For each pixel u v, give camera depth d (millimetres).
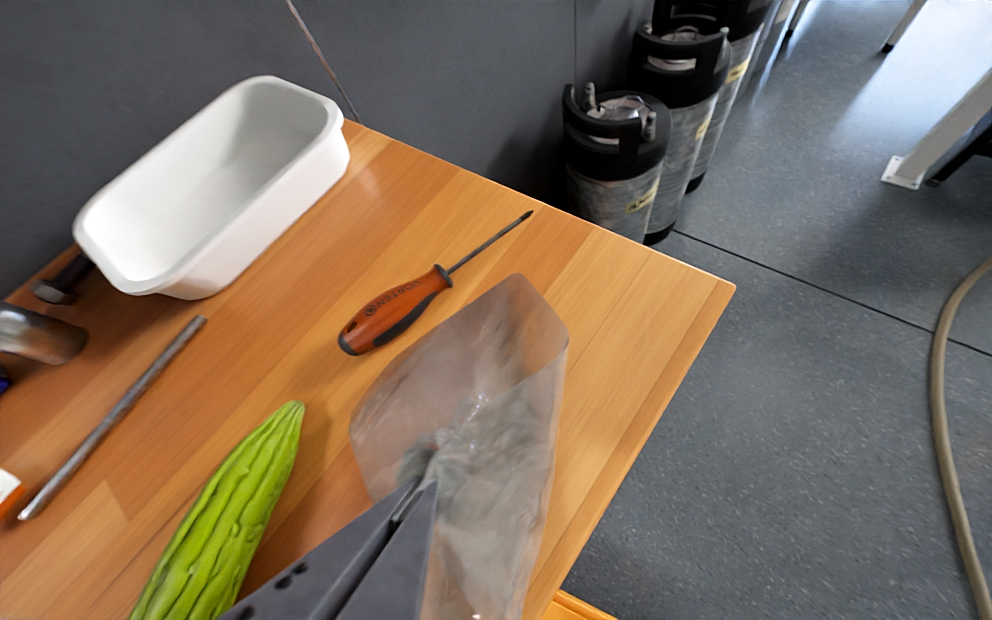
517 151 808
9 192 294
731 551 863
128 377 254
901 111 1296
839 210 1180
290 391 224
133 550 200
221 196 317
